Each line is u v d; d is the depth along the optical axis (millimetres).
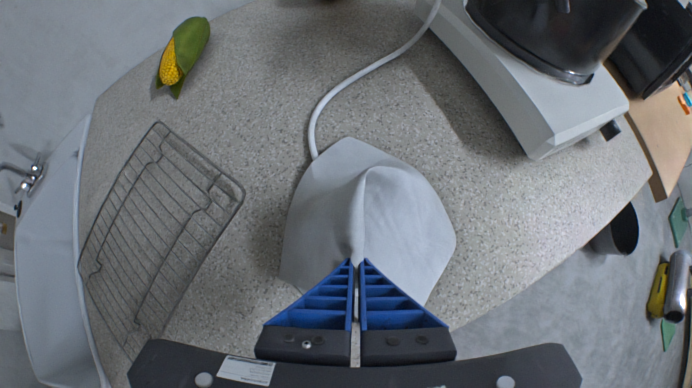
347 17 312
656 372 604
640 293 857
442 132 251
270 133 264
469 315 203
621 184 219
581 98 187
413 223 182
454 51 253
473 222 225
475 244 219
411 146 249
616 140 236
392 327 97
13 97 153
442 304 208
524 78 195
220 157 261
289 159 254
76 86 287
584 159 232
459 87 266
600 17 99
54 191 358
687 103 248
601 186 222
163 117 289
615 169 225
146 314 219
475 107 257
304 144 257
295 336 81
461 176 237
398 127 255
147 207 253
